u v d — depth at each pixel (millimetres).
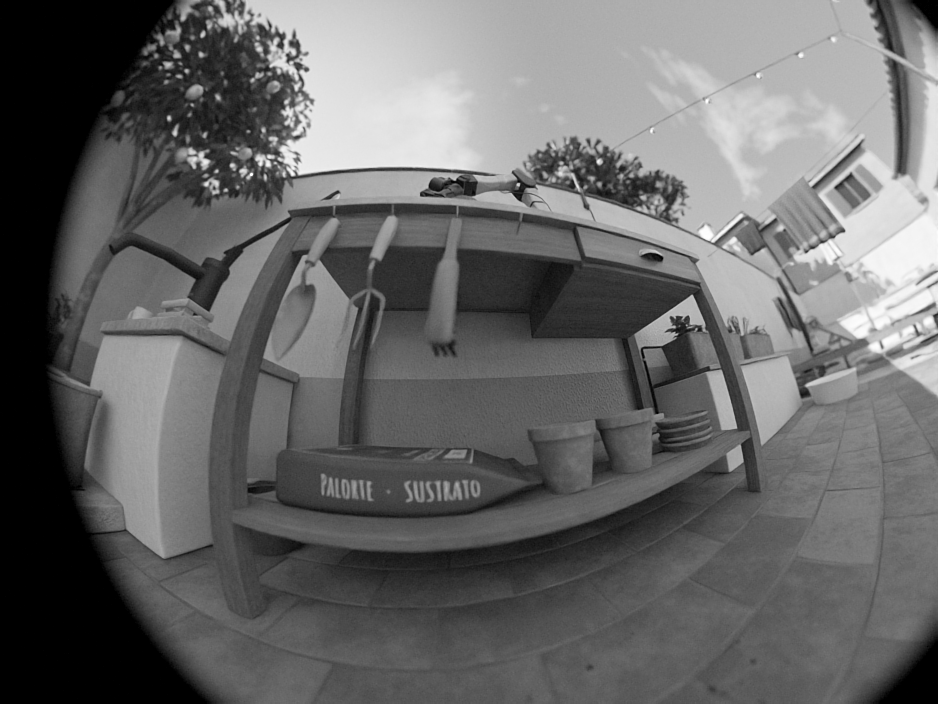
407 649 114
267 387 426
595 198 1719
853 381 649
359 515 240
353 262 512
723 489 511
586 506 303
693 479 682
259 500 167
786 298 2849
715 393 736
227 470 121
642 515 530
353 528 197
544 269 703
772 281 3050
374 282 614
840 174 2706
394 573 289
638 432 455
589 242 524
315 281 746
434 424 713
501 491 330
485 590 279
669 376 1135
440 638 149
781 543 193
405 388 729
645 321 874
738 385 523
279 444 436
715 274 1936
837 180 2877
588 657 123
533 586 292
